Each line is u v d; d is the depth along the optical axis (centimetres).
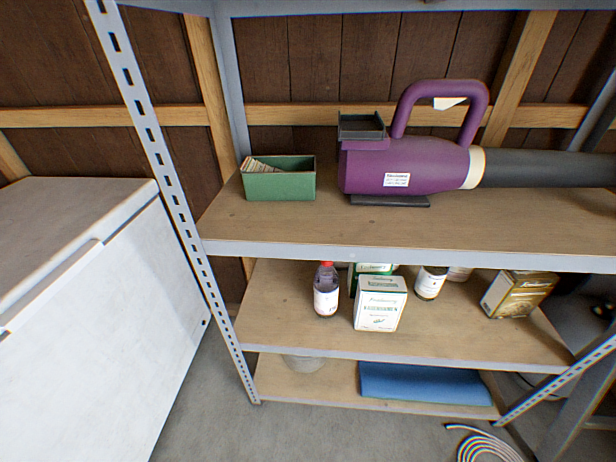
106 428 70.1
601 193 60.7
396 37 63.2
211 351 123.5
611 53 60.7
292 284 91.9
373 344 73.3
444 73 66.9
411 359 71.0
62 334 57.5
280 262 101.0
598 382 68.1
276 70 70.2
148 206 84.4
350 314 81.4
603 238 47.4
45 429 54.1
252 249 50.3
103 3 28.2
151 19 65.5
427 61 65.7
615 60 61.4
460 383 97.4
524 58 59.1
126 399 77.3
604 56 61.2
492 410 92.7
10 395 47.7
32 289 50.4
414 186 53.5
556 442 79.5
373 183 53.7
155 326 90.0
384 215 55.2
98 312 66.8
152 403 89.4
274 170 63.0
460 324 77.6
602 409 99.5
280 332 77.0
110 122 78.6
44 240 60.2
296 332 76.9
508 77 61.7
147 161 91.3
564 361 67.7
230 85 68.2
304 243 48.4
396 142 52.0
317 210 57.3
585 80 64.6
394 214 55.4
